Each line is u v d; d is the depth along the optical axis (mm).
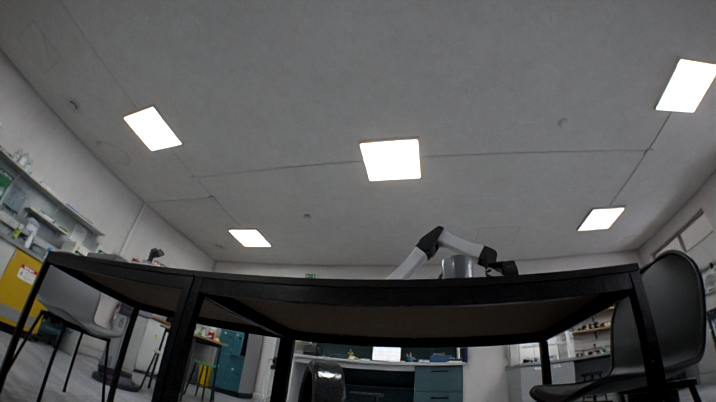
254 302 839
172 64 2147
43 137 2420
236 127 2764
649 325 402
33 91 2204
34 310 1856
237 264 5822
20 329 715
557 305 674
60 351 2100
